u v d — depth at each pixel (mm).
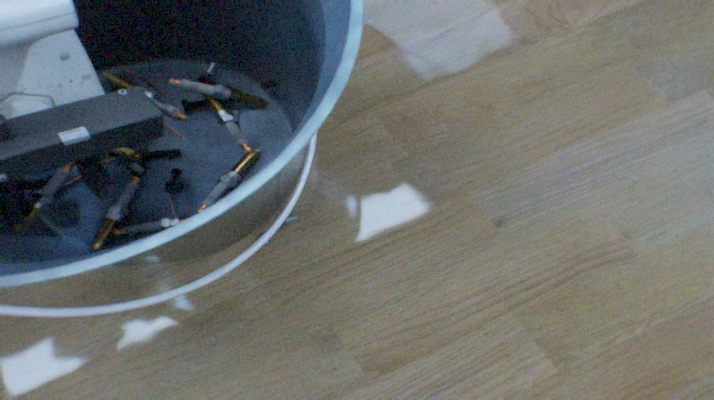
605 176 499
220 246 455
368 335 458
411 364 450
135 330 461
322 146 511
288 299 468
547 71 533
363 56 540
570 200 492
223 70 530
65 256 415
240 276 474
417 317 462
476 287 469
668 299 464
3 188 396
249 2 423
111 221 472
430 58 539
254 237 485
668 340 454
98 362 454
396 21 552
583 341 454
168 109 507
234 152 504
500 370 448
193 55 527
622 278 470
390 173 502
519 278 471
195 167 500
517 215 488
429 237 483
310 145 432
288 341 457
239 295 469
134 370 451
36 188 480
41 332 462
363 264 476
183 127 512
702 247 477
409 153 508
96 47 504
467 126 516
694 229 483
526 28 548
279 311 465
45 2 255
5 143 310
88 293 471
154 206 489
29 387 448
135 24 489
